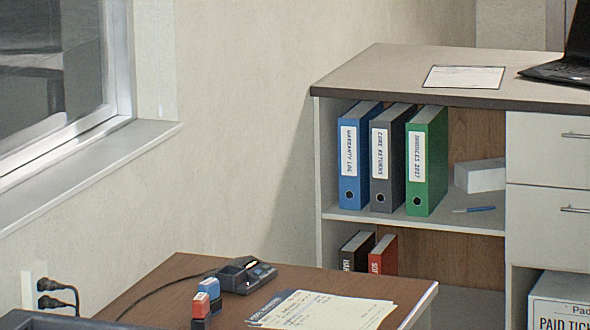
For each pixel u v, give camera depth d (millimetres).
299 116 4714
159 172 3796
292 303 3525
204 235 4077
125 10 3833
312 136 4835
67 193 3319
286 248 4667
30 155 3502
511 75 4844
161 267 3787
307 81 4765
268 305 3517
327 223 4950
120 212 3607
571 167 4533
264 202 4475
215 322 3432
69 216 3375
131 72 3870
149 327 2882
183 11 3879
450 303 5236
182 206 3935
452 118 5274
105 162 3528
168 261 3827
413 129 4782
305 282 3661
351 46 5152
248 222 4366
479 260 5340
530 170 4581
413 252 5426
